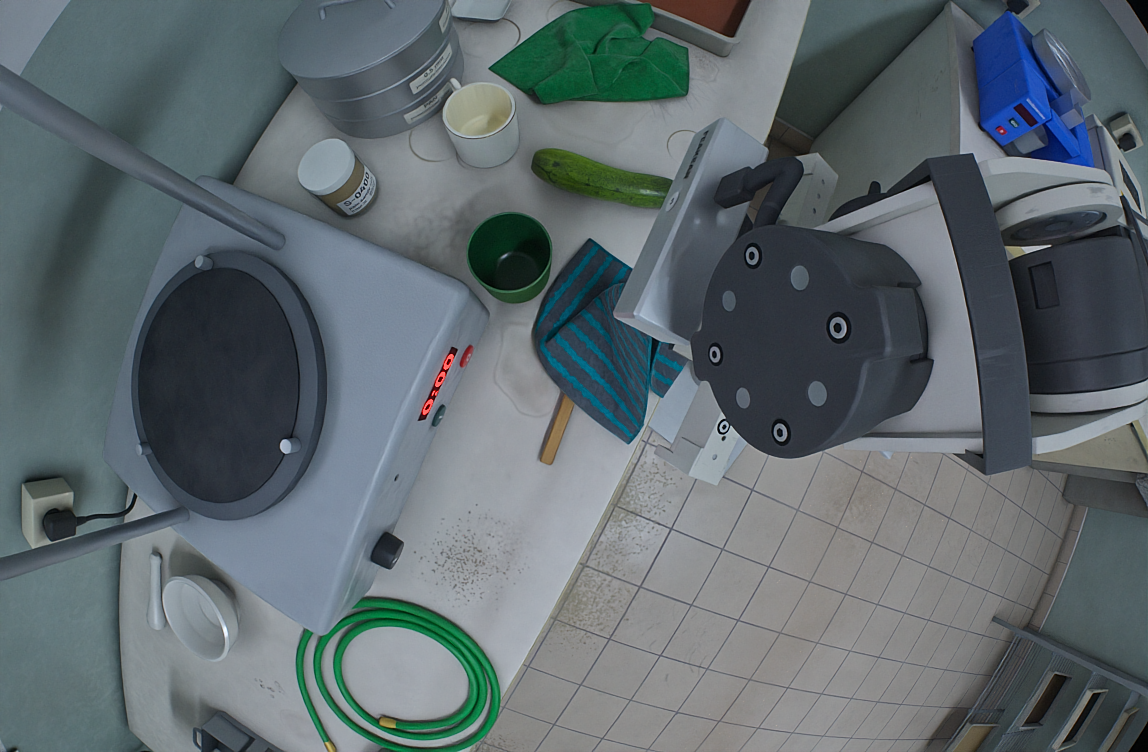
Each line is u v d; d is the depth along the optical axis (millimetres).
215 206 260
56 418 336
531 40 526
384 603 492
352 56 376
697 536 1353
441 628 494
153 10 232
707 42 511
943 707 1333
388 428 361
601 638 1338
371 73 391
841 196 937
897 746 1323
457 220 519
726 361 134
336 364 362
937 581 1354
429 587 504
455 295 366
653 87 510
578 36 527
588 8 523
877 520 1360
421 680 499
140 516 500
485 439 511
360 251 366
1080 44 300
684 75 521
